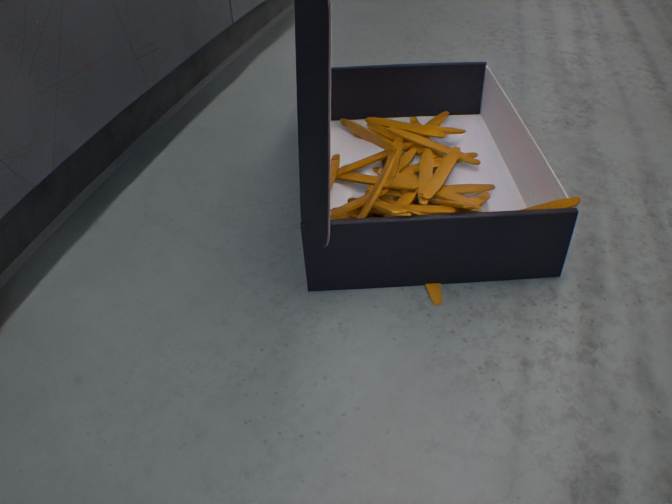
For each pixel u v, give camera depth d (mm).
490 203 583
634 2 1165
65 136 505
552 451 363
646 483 335
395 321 467
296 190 625
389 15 1097
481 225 452
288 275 519
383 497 348
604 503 328
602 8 1121
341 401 409
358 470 364
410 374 424
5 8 404
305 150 392
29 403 416
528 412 389
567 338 439
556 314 460
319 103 332
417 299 485
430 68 696
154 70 629
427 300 484
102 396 421
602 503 329
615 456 354
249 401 413
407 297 488
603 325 446
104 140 657
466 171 633
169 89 777
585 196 587
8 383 432
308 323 471
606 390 396
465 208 488
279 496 352
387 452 374
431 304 480
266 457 376
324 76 311
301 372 432
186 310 490
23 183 462
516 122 589
